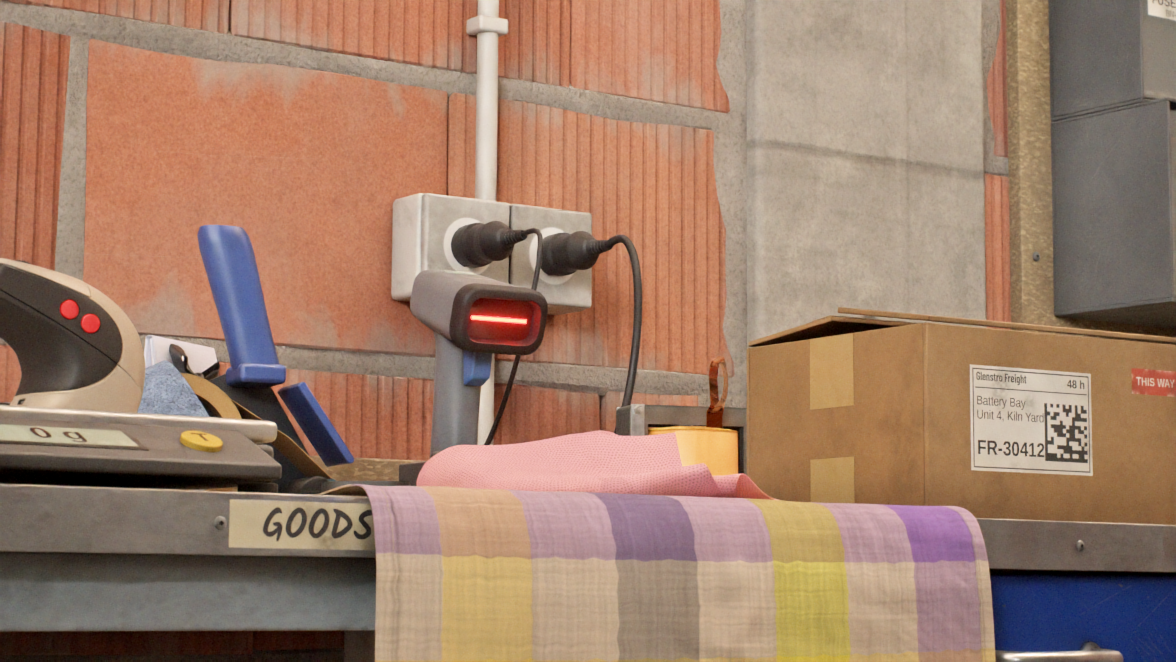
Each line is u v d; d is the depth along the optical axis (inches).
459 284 66.43
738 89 87.96
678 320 85.32
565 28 83.62
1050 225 95.93
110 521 45.15
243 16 76.07
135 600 46.56
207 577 47.52
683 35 86.79
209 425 50.11
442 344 67.88
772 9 88.37
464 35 81.05
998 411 62.14
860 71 90.70
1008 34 96.40
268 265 75.75
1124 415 64.66
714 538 53.14
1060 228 95.62
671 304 85.21
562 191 82.89
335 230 77.34
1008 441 62.22
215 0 75.56
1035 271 95.15
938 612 56.72
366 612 49.58
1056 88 96.42
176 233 73.95
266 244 75.78
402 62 79.53
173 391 62.78
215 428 50.19
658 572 51.93
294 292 76.20
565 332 82.36
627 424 69.75
